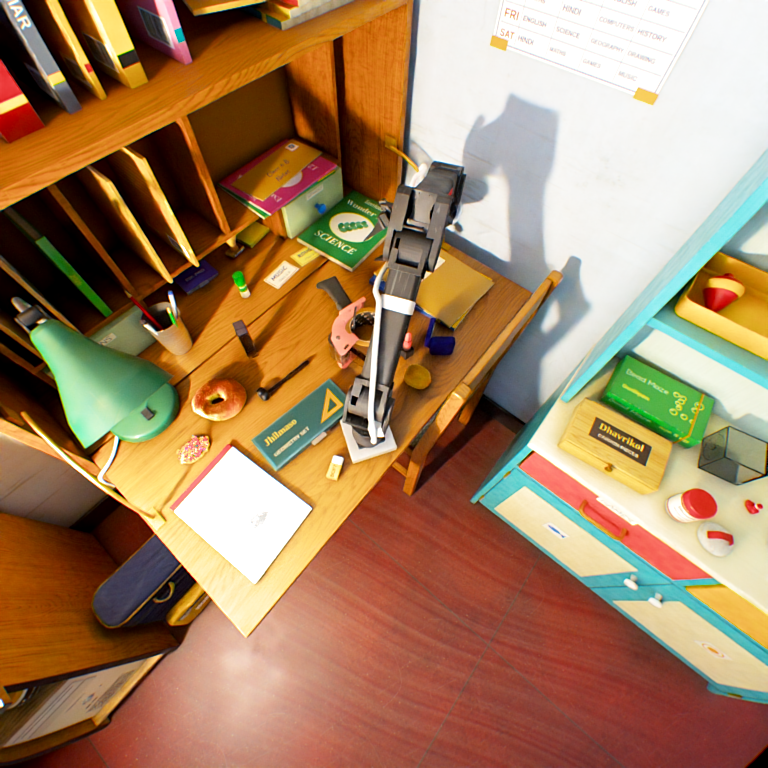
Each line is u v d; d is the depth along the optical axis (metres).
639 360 0.956
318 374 0.868
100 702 1.050
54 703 0.846
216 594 0.661
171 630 1.253
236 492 0.737
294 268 1.017
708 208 0.679
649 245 0.783
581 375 0.837
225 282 0.994
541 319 1.102
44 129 0.488
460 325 0.936
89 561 1.199
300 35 0.618
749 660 0.906
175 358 0.885
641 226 0.769
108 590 0.975
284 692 1.180
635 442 0.829
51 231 0.770
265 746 1.119
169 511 0.725
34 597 0.870
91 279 0.838
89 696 0.969
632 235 0.791
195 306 0.956
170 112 0.521
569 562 1.219
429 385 0.858
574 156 0.764
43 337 0.521
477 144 0.879
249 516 0.716
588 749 1.121
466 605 1.294
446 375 0.870
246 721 1.146
